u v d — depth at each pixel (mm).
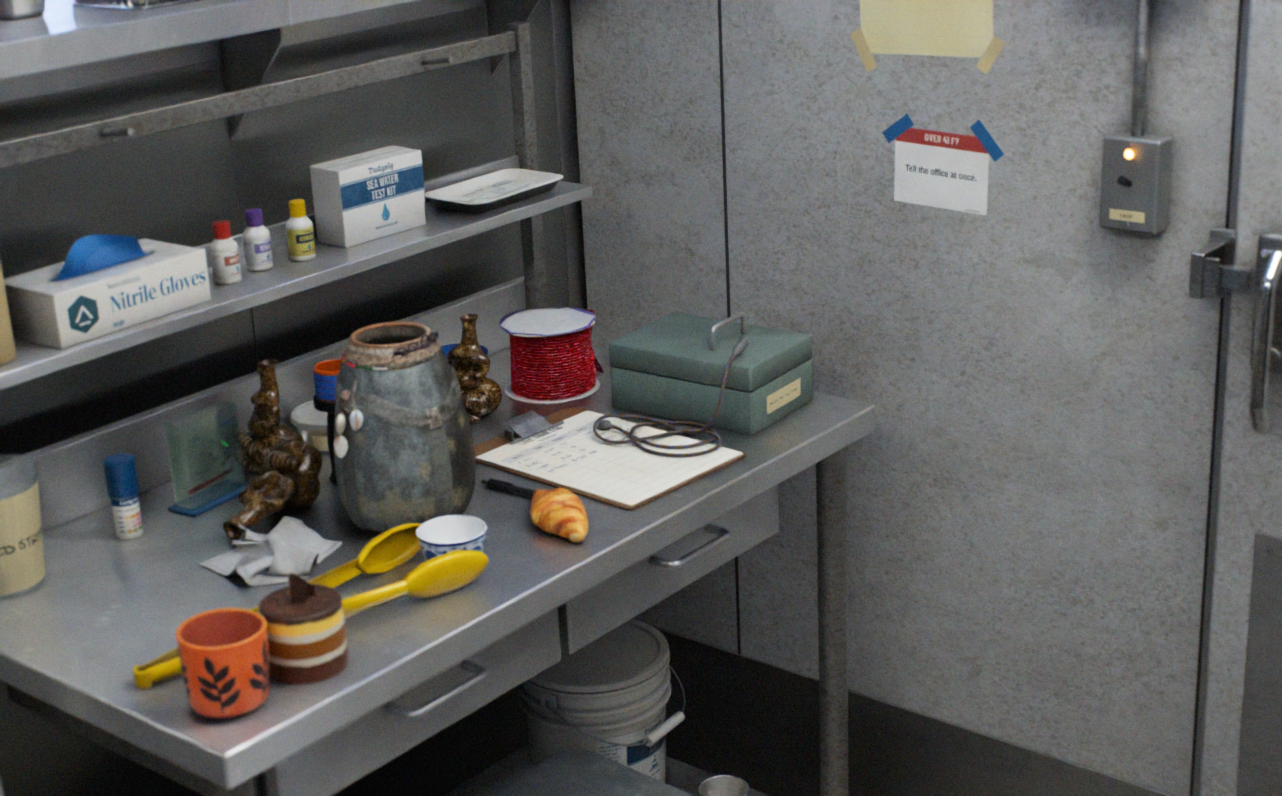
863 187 2715
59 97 2308
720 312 2957
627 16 2901
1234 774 2556
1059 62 2460
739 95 2809
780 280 2862
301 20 2390
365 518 2236
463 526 2174
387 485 2204
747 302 2916
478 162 2905
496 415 2630
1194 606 2570
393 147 2574
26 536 2122
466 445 2250
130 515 2266
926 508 2813
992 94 2537
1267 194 2286
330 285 2713
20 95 2261
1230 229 2371
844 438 2553
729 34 2787
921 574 2855
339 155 2680
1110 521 2616
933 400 2747
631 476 2379
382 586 2116
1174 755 2661
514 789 2715
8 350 2078
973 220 2614
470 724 3137
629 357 2589
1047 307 2579
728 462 2413
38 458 2283
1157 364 2498
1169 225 2429
